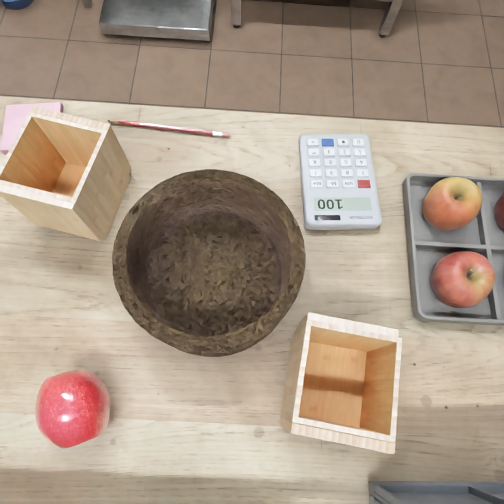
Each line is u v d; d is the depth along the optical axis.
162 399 0.470
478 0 1.890
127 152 0.576
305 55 1.747
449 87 1.717
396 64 1.748
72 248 0.526
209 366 0.484
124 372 0.478
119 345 0.488
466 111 1.679
